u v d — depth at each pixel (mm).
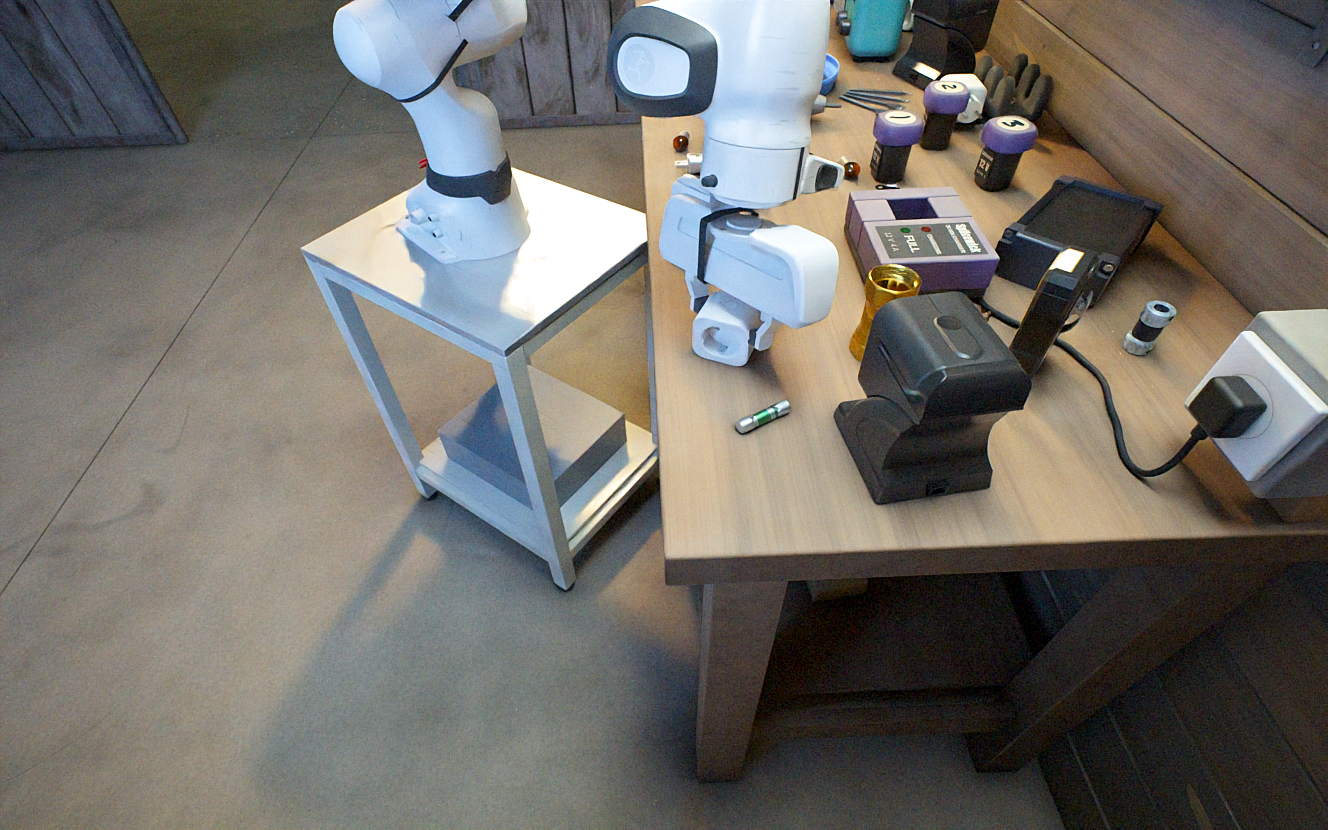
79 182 2823
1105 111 964
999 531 564
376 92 3368
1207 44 790
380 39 821
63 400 1936
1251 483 528
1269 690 750
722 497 596
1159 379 677
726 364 710
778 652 1131
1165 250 825
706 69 547
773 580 588
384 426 1830
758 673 837
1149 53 878
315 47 3831
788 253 575
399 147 2950
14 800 1234
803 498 592
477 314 999
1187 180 826
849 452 626
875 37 1204
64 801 1229
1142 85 893
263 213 2607
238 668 1385
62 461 1779
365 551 1565
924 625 1155
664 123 1100
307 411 1877
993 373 491
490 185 1024
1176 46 835
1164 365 690
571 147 2897
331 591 1498
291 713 1320
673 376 700
